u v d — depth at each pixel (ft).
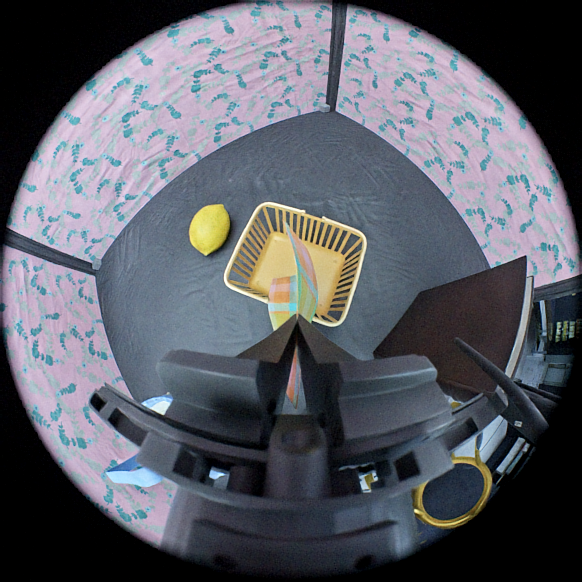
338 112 1.323
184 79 0.413
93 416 0.417
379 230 1.041
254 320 0.981
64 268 0.660
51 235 0.403
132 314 1.018
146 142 0.704
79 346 0.625
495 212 0.654
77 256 0.819
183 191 1.173
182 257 1.066
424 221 1.046
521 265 0.211
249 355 0.197
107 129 0.336
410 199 1.080
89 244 0.897
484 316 0.325
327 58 0.598
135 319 1.011
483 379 0.206
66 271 0.685
